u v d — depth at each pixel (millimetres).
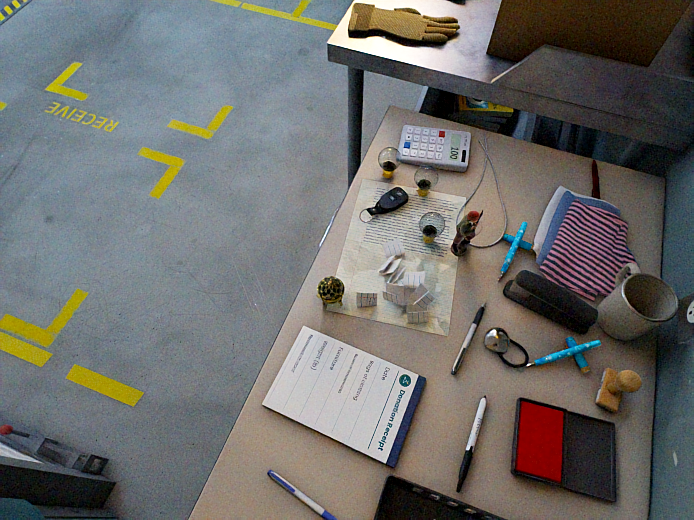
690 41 997
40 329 1566
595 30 846
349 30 997
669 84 801
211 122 2061
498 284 811
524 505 639
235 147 1988
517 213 888
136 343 1544
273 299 1627
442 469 661
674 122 854
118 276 1671
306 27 2414
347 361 731
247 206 1830
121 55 2294
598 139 1559
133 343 1544
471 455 662
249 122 2064
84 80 2200
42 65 2254
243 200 1845
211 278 1668
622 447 677
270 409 702
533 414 686
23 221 1790
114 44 2337
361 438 674
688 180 845
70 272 1678
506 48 944
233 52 2309
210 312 1601
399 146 959
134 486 1328
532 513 634
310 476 656
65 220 1793
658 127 873
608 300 739
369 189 915
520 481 654
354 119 1192
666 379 706
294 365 728
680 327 644
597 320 769
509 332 766
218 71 2236
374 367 726
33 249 1727
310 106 2117
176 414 1429
